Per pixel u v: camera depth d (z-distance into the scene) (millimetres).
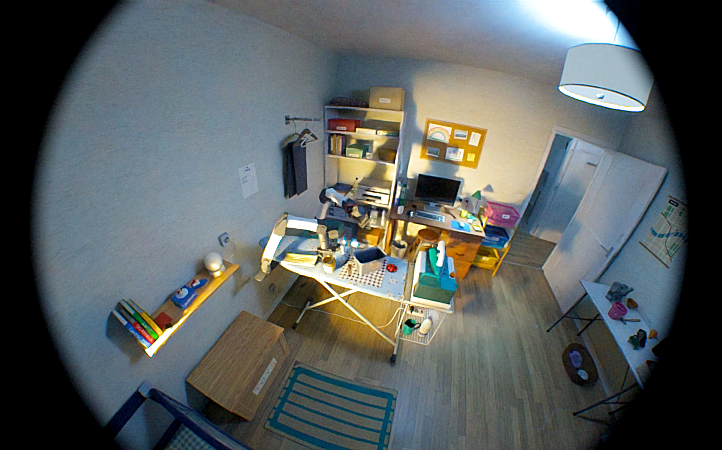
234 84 1053
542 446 956
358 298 2300
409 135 2472
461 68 1910
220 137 1083
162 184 812
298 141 1584
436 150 2452
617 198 1538
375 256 1489
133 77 543
